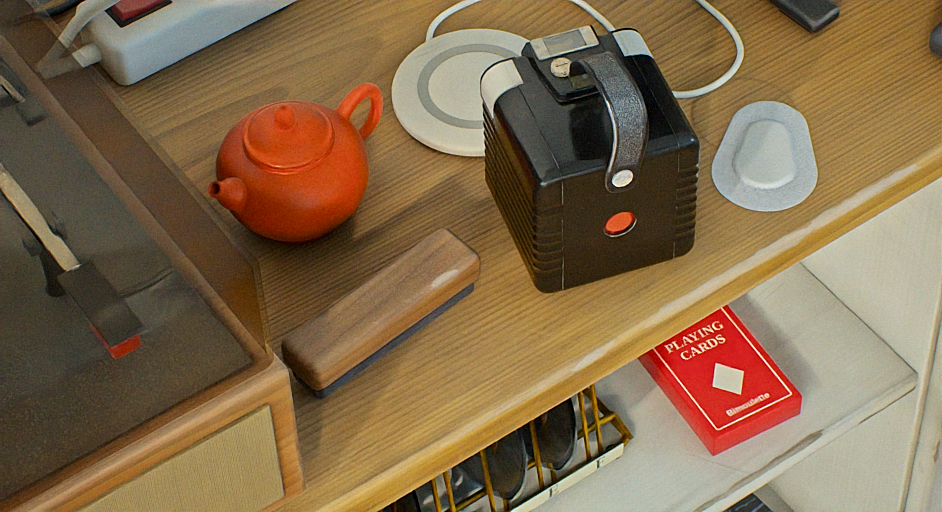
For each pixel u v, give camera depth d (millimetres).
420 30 1340
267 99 1308
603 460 1447
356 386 1175
